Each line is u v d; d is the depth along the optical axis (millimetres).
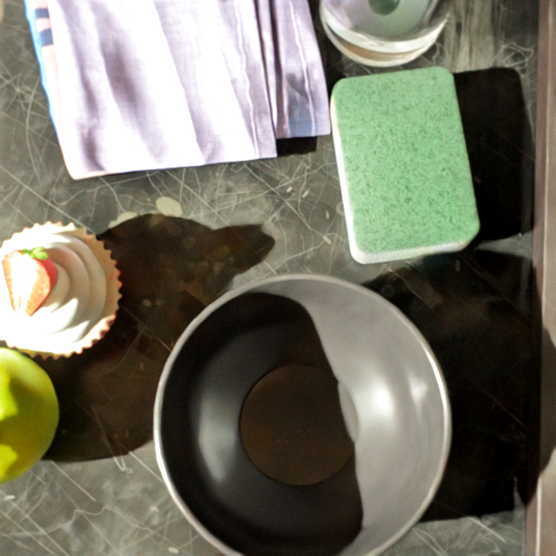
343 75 523
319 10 530
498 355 494
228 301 430
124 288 501
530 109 519
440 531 477
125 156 493
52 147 515
